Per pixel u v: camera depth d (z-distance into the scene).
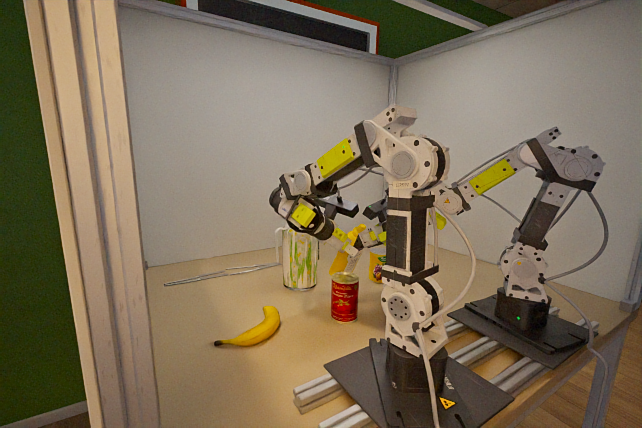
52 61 0.144
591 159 0.594
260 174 1.297
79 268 0.164
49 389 1.474
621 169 0.888
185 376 0.586
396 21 2.077
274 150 1.311
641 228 0.844
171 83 1.065
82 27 0.152
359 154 0.520
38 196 1.324
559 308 0.814
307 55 1.312
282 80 1.274
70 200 0.157
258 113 1.245
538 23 1.027
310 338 0.713
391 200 0.483
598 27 0.903
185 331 0.732
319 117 1.397
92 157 0.159
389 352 0.532
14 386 1.405
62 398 1.508
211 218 1.222
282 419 0.495
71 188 0.156
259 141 1.269
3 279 1.317
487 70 1.181
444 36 2.319
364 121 0.495
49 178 1.331
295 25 1.572
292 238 0.920
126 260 0.174
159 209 1.117
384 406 0.466
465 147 1.285
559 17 0.978
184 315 0.804
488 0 2.374
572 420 1.561
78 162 0.155
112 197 0.171
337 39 1.703
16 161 1.269
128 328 0.188
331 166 0.564
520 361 0.599
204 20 1.058
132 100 1.015
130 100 1.013
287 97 1.298
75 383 1.524
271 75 1.245
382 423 0.449
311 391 0.514
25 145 1.274
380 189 1.677
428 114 1.425
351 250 0.731
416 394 0.491
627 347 2.172
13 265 1.325
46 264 1.380
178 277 1.045
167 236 1.148
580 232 0.983
